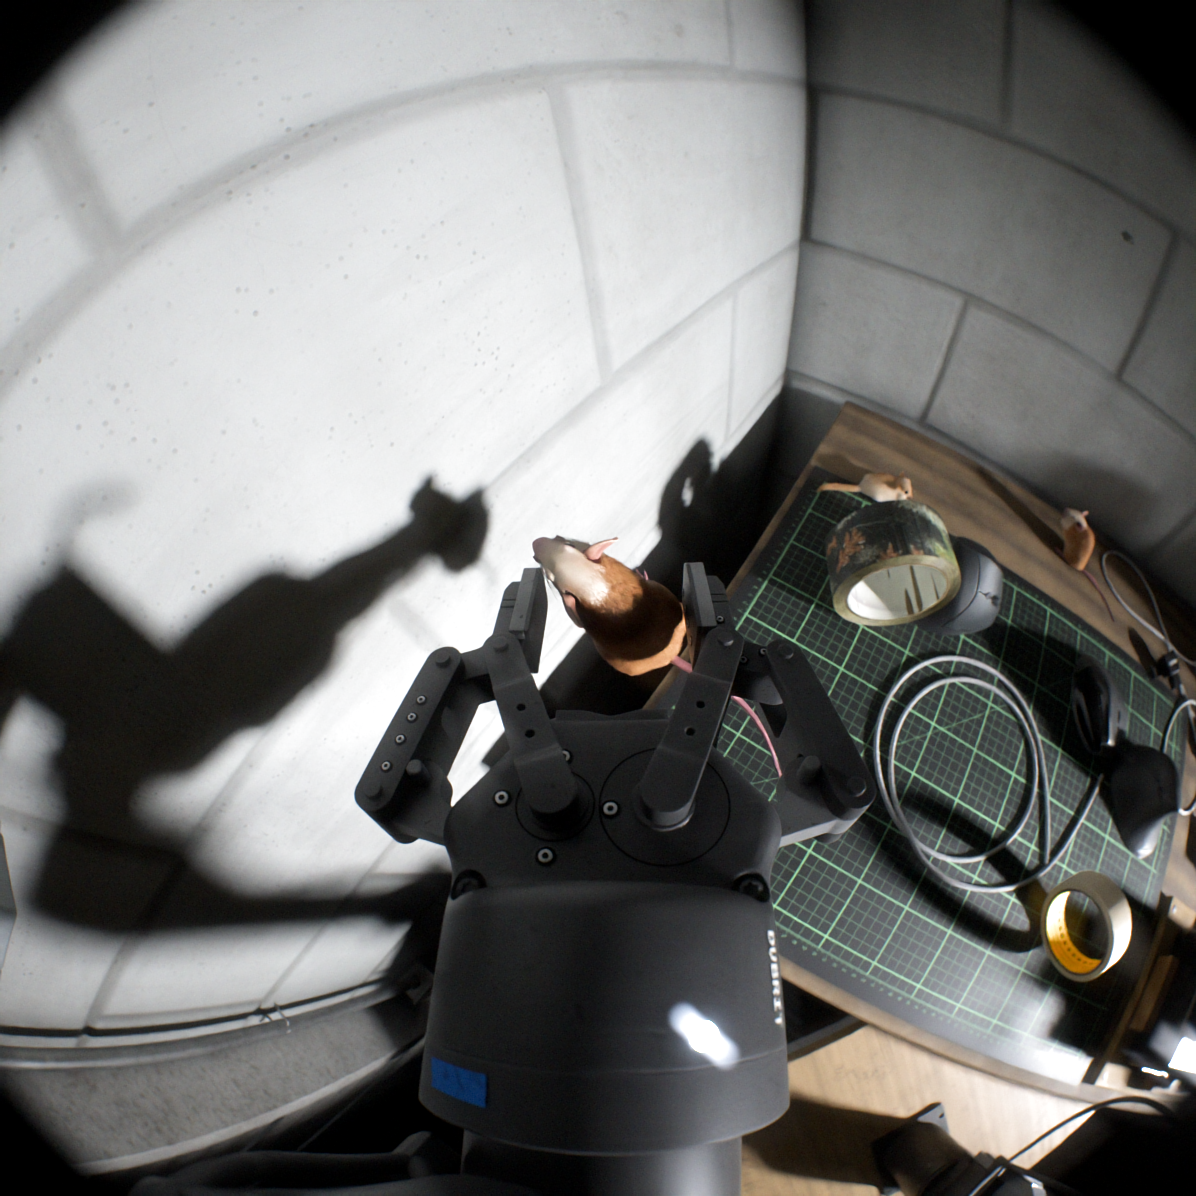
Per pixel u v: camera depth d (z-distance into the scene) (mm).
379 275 143
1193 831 190
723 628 146
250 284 107
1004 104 145
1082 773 274
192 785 171
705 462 515
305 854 268
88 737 116
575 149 168
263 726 201
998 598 344
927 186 277
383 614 243
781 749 132
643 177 210
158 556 125
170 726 152
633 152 192
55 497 82
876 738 337
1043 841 259
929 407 489
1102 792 258
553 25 104
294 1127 351
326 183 103
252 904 236
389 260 142
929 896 268
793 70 226
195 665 156
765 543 454
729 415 510
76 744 111
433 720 129
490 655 144
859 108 248
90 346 72
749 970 63
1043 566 387
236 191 83
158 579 128
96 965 121
